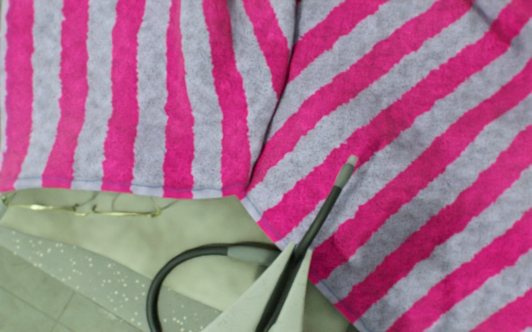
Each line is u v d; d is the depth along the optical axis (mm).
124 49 634
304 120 617
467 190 632
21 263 1553
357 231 610
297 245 610
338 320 641
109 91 639
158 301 644
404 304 633
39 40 647
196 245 644
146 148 612
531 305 605
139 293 644
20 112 644
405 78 644
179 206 646
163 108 636
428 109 643
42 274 1552
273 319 534
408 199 617
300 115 621
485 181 630
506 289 616
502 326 617
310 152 609
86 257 645
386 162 610
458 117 639
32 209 645
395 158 612
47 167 607
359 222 609
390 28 645
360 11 646
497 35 637
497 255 622
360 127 613
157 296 644
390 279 627
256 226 645
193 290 643
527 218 616
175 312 644
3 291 1551
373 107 627
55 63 646
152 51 631
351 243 609
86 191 646
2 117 645
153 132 625
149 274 643
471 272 626
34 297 1550
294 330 523
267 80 624
